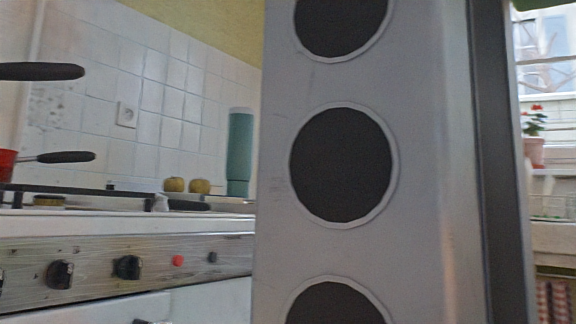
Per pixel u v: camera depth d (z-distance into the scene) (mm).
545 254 1703
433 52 246
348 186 257
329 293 251
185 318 867
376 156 252
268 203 286
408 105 248
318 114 278
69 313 654
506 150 353
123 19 1587
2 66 599
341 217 256
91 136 1437
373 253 242
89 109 1439
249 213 1163
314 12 296
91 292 686
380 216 244
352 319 240
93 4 1488
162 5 1749
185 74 1820
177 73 1783
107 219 727
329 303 249
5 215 601
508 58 409
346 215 254
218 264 931
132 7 1624
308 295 257
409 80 250
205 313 913
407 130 245
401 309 228
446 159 233
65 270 627
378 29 267
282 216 278
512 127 378
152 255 790
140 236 773
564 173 2024
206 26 1957
